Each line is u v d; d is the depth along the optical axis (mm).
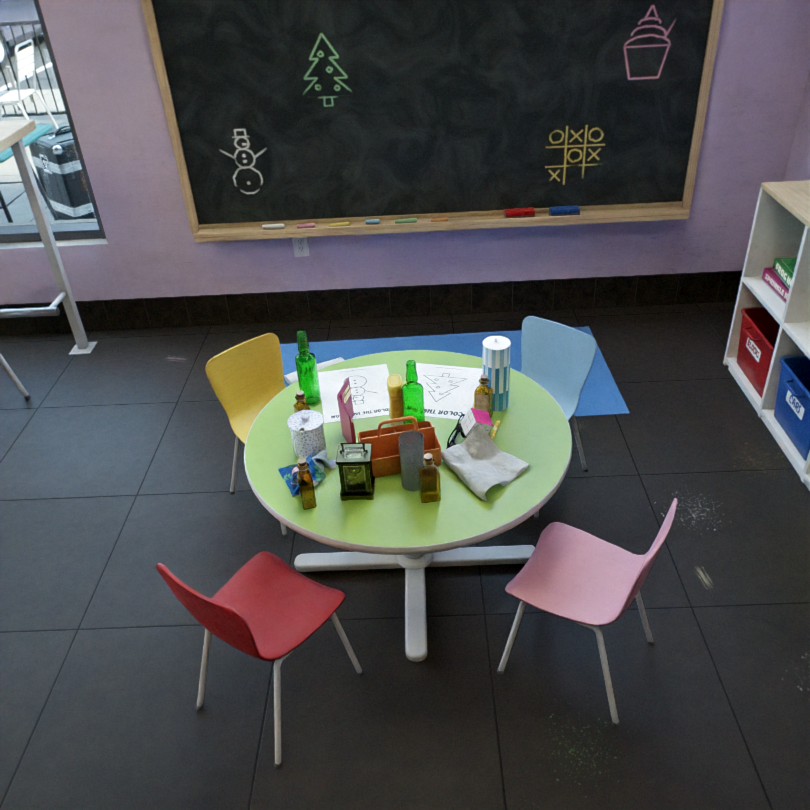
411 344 3543
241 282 3696
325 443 2066
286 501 1902
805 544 2404
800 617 2172
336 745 1916
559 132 3286
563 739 1900
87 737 1968
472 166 3366
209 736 1953
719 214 3518
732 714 1934
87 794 1842
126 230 3546
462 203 3460
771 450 2796
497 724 1943
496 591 2305
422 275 3681
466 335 3588
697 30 3066
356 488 1897
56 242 3627
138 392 3334
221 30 3056
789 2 3031
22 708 2048
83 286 3704
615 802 1765
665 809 1747
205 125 3262
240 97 3199
